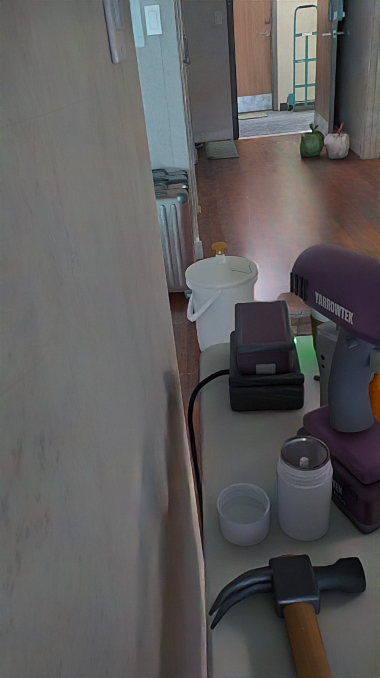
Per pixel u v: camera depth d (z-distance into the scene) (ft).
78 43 1.070
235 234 11.017
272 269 9.303
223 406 2.228
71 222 0.892
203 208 12.796
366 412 1.631
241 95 24.587
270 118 23.157
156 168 9.106
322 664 1.248
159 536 1.630
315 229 10.809
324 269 1.464
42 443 0.660
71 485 0.767
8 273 0.597
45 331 0.708
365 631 1.373
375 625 1.384
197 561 3.151
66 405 0.775
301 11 22.779
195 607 2.734
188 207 7.868
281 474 1.558
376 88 14.360
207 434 2.086
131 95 1.867
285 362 2.088
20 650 0.546
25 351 0.628
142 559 1.300
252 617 1.433
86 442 0.868
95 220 1.085
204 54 18.370
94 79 1.207
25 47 0.729
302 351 2.533
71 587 0.729
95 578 0.855
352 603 1.440
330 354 1.838
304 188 13.417
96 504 0.900
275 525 1.682
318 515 1.567
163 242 8.042
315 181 13.870
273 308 2.299
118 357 1.207
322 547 1.598
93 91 1.182
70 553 0.736
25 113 0.704
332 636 1.370
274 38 23.248
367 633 1.369
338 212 11.573
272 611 1.442
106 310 1.118
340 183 13.482
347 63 16.226
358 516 1.616
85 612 0.785
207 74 18.685
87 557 0.819
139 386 1.482
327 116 16.813
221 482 1.861
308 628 1.317
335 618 1.409
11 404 0.574
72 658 0.709
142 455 1.433
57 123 0.858
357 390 1.590
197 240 9.808
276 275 9.071
